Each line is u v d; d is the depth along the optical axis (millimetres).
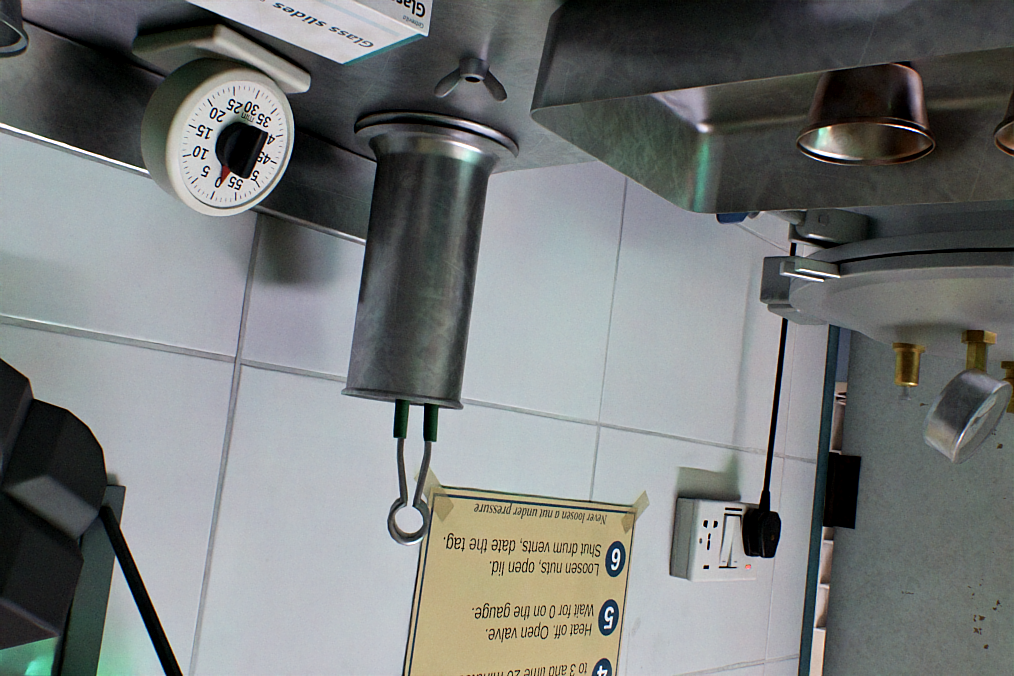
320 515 704
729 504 1093
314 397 697
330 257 704
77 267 567
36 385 551
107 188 579
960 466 1251
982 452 1236
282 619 681
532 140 625
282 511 679
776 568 1252
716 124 551
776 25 363
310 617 699
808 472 1316
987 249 629
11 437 79
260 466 664
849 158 487
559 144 627
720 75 372
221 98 507
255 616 665
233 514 650
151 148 505
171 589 617
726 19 376
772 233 1220
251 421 658
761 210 537
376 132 617
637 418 1005
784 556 1268
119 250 586
